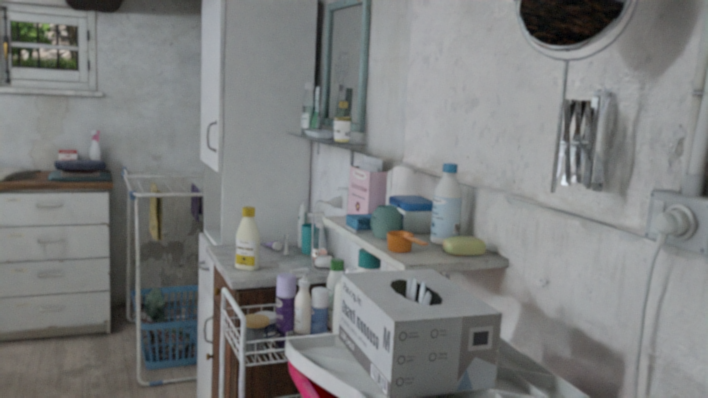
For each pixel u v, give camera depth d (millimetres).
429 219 1471
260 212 2377
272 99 2320
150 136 4013
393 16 1830
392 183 1785
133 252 4096
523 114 1293
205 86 2497
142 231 4095
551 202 1218
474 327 907
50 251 3457
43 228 3425
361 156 1981
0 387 2992
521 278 1259
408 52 1751
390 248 1300
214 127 2338
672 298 936
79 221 3486
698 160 904
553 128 1213
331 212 2229
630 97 1042
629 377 1013
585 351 1101
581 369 1110
